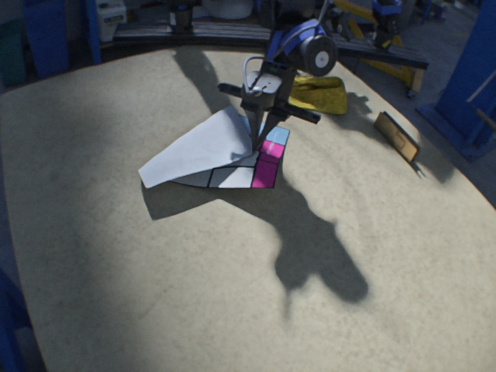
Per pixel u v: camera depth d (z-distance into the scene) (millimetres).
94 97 714
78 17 2432
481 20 1846
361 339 448
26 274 442
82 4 2282
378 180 656
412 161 708
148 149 632
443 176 694
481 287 519
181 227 535
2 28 1988
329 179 640
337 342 443
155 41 877
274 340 438
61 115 667
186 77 796
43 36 1956
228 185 576
